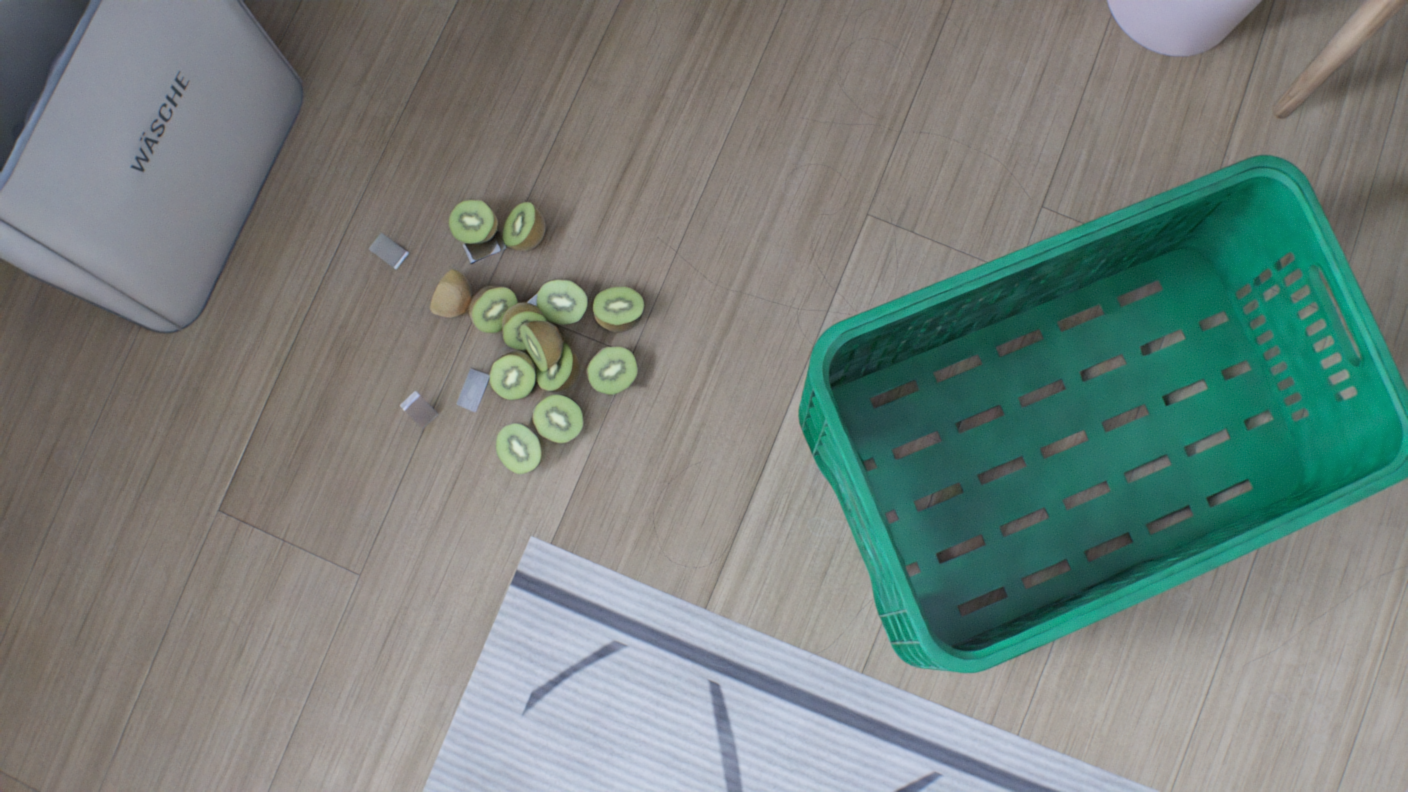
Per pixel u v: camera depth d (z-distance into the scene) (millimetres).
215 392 1712
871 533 1507
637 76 1780
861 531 1577
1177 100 1766
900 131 1762
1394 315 1710
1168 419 1674
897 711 1625
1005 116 1764
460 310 1693
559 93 1777
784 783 1612
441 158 1763
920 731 1621
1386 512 1664
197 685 1645
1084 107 1765
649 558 1668
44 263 1401
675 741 1622
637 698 1632
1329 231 1418
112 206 1424
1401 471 1370
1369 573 1651
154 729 1635
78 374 1718
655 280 1730
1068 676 1635
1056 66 1776
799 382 1704
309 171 1763
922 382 1687
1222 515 1652
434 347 1718
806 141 1761
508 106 1775
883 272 1728
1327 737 1615
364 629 1656
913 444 1689
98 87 1313
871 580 1653
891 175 1751
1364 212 1736
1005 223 1738
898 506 1660
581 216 1747
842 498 1656
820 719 1625
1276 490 1656
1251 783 1607
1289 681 1629
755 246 1736
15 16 1573
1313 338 1519
